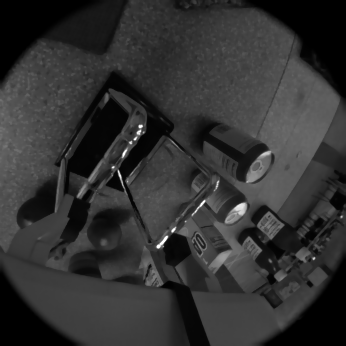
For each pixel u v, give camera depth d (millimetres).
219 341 61
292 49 274
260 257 560
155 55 198
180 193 358
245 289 8254
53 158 212
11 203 215
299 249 464
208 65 232
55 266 319
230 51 233
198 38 205
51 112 183
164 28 184
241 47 236
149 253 393
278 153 443
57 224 69
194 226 335
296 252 469
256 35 233
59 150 210
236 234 624
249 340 69
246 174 219
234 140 236
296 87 335
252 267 5550
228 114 297
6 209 216
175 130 269
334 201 3616
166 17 177
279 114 358
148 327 52
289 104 355
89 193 99
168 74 217
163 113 245
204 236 310
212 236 313
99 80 188
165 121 235
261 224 568
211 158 277
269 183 515
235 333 69
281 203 667
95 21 145
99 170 96
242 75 264
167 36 190
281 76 301
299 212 4404
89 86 187
